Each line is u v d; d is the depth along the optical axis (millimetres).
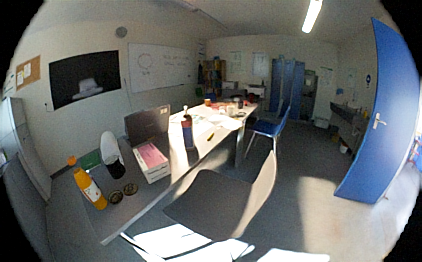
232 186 781
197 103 4520
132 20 1581
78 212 686
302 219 810
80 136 1477
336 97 2438
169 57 2896
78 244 364
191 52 3539
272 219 893
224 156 1865
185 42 3200
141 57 2222
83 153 1555
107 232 227
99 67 1468
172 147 741
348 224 520
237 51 3630
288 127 2860
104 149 458
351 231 431
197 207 644
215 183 813
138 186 444
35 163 478
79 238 429
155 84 2793
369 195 553
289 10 1297
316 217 774
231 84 3811
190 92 4045
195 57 3763
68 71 955
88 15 705
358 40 825
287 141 2211
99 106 1744
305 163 1562
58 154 1057
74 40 823
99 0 541
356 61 1160
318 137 2302
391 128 316
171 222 908
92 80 1433
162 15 1735
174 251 656
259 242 711
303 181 1255
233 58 3807
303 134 2471
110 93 1887
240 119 1193
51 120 890
